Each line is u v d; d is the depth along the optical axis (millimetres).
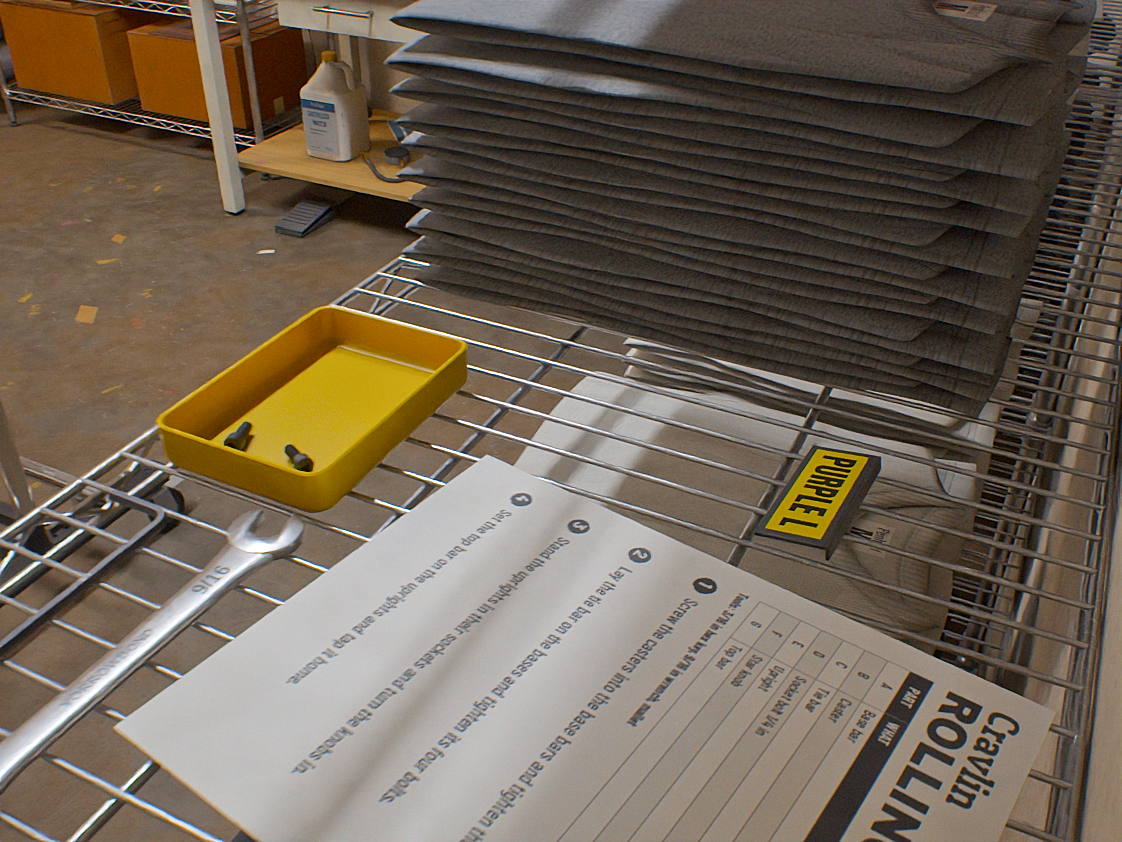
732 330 614
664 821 369
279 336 596
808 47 547
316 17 2766
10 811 1514
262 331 2666
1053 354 1288
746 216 581
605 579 470
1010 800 377
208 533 2024
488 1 621
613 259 630
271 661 428
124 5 3626
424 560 479
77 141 3784
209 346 2603
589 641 439
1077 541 664
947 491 893
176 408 536
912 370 579
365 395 588
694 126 568
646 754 392
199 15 2930
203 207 3305
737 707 411
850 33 564
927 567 801
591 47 583
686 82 569
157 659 1759
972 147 520
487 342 2632
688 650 436
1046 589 793
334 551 1986
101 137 3820
